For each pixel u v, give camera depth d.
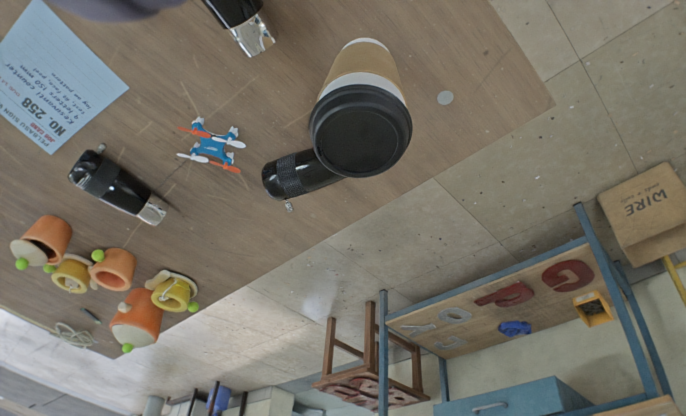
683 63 1.072
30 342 3.101
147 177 0.430
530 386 1.262
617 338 1.644
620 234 1.325
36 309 0.709
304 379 3.052
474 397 1.381
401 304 2.140
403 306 2.154
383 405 1.644
